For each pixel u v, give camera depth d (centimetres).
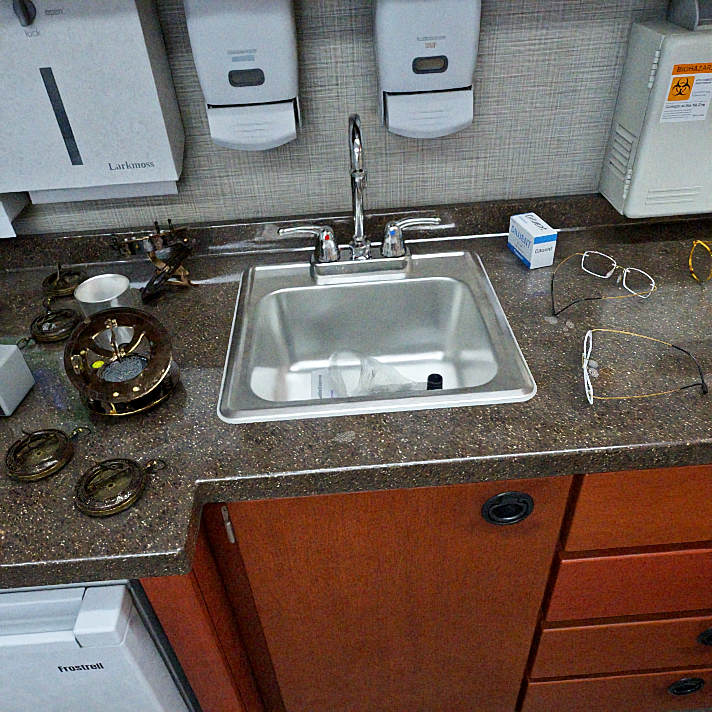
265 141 86.0
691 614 94.9
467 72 84.0
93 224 104.9
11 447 70.3
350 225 105.5
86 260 106.8
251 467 68.1
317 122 96.5
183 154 96.1
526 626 92.6
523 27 89.8
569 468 69.0
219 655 79.4
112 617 65.5
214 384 79.8
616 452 67.8
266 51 80.6
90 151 86.1
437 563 81.0
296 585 82.3
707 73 83.5
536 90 95.4
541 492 73.0
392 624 90.0
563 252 102.2
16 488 67.4
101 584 69.5
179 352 85.7
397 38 80.6
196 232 104.7
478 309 89.9
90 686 72.2
